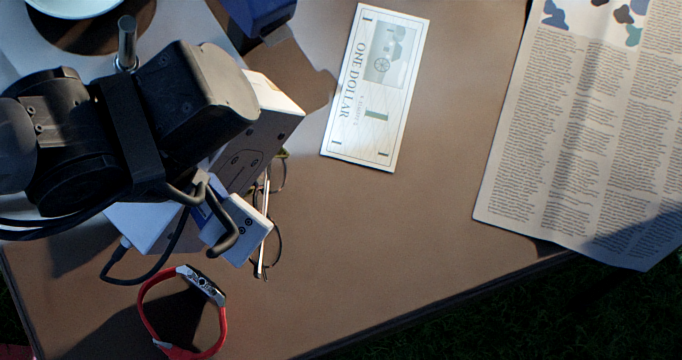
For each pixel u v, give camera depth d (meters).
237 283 0.899
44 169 0.600
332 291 0.899
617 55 0.953
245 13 0.881
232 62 0.665
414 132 0.934
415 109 0.939
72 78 0.619
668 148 0.933
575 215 0.916
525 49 0.954
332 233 0.911
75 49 0.949
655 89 0.946
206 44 0.647
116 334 0.888
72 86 0.615
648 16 0.963
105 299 0.895
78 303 0.894
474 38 0.956
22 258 0.902
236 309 0.894
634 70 0.950
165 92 0.625
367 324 0.892
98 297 0.895
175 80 0.620
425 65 0.949
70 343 0.885
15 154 0.582
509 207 0.918
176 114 0.622
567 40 0.956
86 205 0.648
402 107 0.939
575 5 0.964
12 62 0.945
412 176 0.924
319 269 0.903
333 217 0.914
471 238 0.912
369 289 0.900
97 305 0.893
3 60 0.945
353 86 0.943
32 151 0.587
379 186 0.922
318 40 0.954
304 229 0.912
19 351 1.600
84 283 0.898
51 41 0.950
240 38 0.929
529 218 0.916
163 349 0.862
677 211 0.921
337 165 0.926
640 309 1.633
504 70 0.949
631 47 0.955
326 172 0.924
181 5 0.960
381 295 0.899
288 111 0.745
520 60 0.951
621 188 0.923
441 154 0.929
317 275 0.902
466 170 0.926
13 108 0.586
